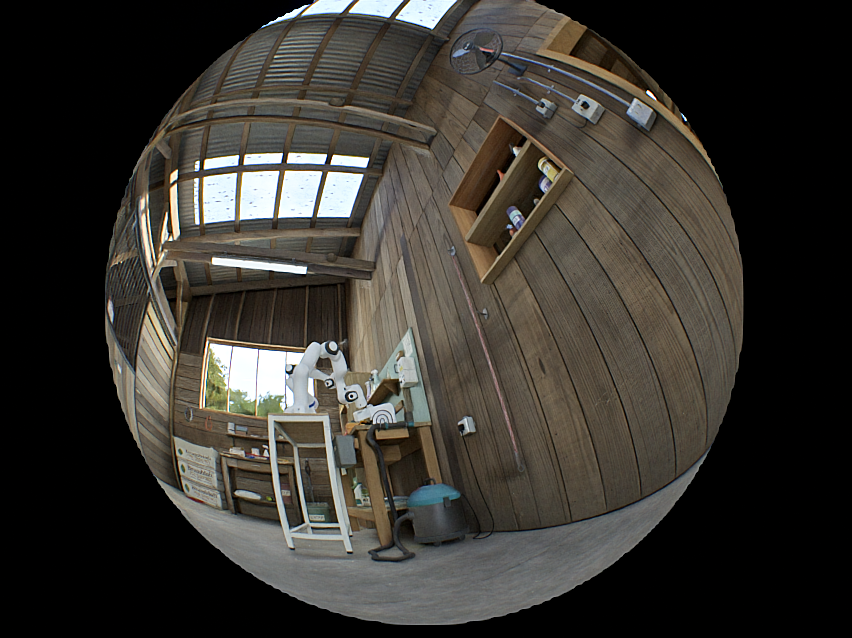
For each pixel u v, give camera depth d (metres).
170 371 2.804
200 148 2.285
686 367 0.554
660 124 0.544
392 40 2.300
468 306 1.729
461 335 1.766
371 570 0.740
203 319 3.877
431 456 1.830
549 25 0.881
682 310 0.599
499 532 1.162
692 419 0.465
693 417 0.463
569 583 0.213
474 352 1.628
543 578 0.343
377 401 2.900
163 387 2.428
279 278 4.973
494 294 1.517
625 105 0.692
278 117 1.886
